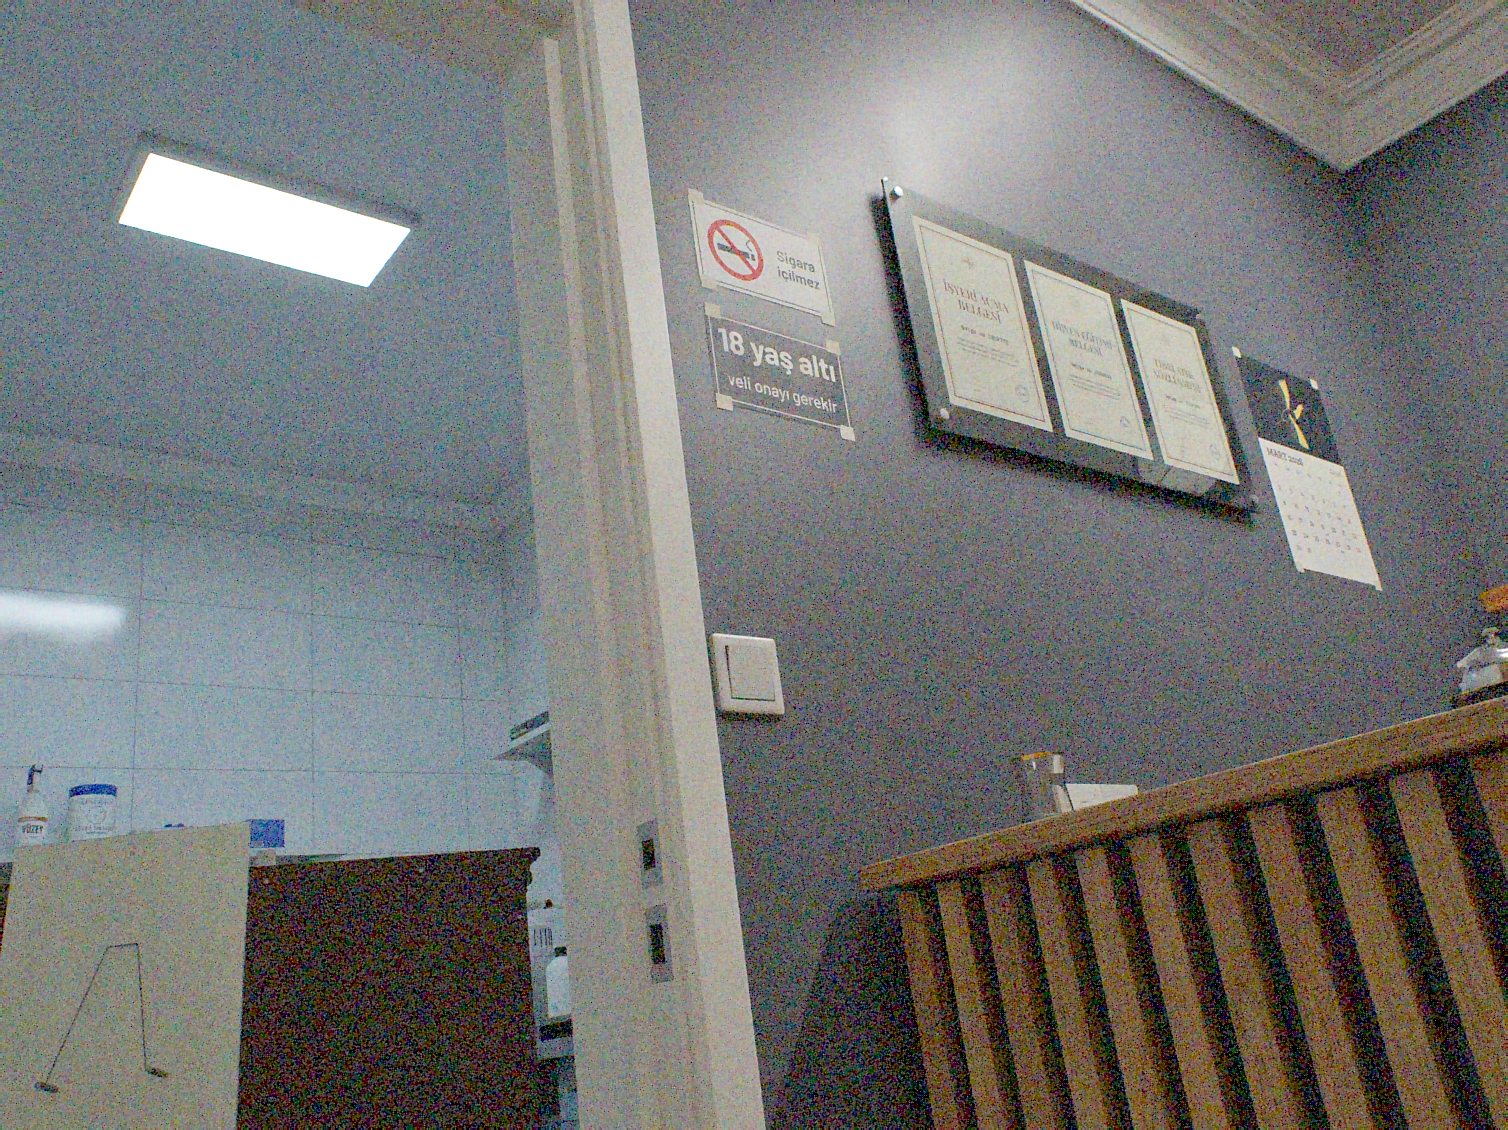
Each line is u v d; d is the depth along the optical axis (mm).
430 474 4178
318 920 2075
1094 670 1661
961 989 1174
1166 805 992
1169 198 2341
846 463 1500
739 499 1368
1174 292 2212
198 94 2476
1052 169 2094
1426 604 2402
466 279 3174
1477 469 2683
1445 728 835
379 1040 2044
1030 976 1124
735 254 1510
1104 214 2153
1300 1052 938
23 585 3503
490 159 2766
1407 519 2493
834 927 1238
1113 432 1874
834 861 1268
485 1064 2093
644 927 1153
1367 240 2935
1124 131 2324
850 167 1729
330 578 4074
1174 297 2205
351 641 4041
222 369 3415
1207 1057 973
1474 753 866
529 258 1461
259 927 2037
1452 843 853
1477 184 2753
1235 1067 977
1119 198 2211
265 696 3808
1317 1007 911
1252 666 1917
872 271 1673
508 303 3299
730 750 1237
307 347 3369
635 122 1461
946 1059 1179
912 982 1223
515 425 3935
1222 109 2669
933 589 1516
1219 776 960
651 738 1184
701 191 1515
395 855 3880
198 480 3903
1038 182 2048
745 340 1466
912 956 1227
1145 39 2504
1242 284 2406
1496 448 2658
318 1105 1976
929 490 1581
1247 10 2630
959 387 1669
